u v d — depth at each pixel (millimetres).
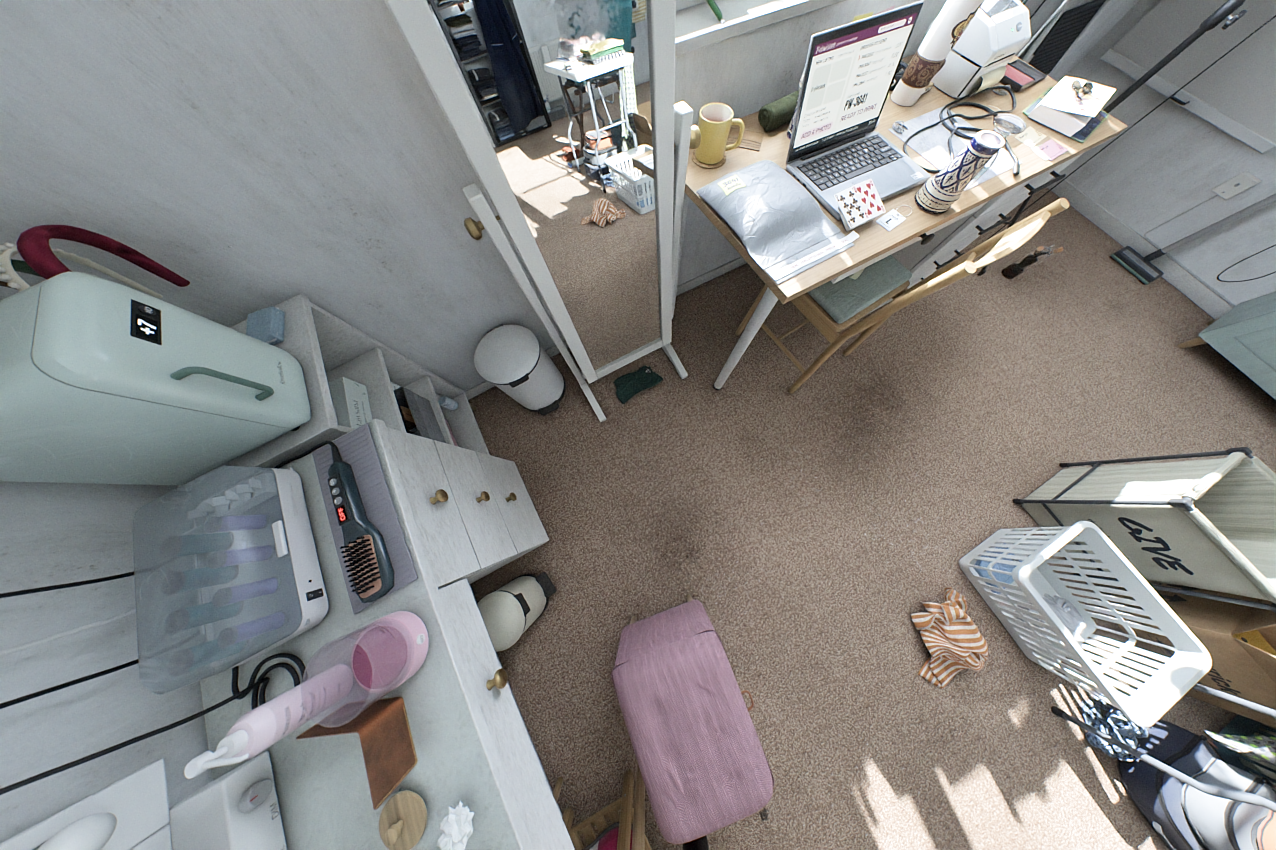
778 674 1031
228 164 443
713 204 661
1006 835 878
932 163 704
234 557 392
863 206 629
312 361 578
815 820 910
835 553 1136
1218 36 1060
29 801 293
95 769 334
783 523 1174
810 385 1331
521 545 856
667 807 598
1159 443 1206
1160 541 841
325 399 557
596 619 1101
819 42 528
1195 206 1279
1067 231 1541
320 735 347
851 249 636
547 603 1110
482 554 660
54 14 292
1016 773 921
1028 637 959
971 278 1469
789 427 1281
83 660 362
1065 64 1325
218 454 468
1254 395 1251
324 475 509
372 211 595
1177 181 1290
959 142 724
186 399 369
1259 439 1195
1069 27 1055
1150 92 1243
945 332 1386
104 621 373
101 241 405
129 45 326
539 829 415
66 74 321
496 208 509
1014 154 698
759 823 913
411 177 580
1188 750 846
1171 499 778
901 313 1422
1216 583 776
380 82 453
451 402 1172
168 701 406
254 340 486
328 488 502
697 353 1391
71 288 311
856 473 1218
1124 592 888
